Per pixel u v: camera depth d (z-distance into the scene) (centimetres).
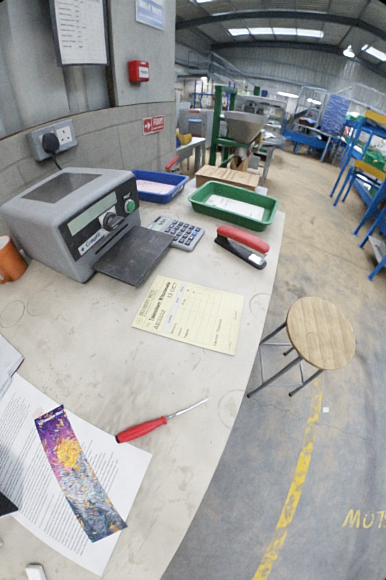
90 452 21.9
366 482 67.5
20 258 40.7
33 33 21.0
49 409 24.9
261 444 90.4
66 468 19.8
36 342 31.8
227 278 43.3
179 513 17.8
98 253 40.3
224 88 114.6
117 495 18.6
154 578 11.3
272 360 121.7
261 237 53.3
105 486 19.2
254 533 59.5
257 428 96.1
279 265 176.9
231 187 64.4
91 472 20.1
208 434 24.9
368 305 151.4
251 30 600.9
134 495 18.9
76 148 53.3
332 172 426.0
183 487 20.1
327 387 108.8
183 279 42.6
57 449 21.3
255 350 33.2
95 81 48.2
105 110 54.8
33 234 32.7
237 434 94.3
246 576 43.3
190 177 298.8
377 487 63.5
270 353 124.8
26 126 38.9
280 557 48.6
